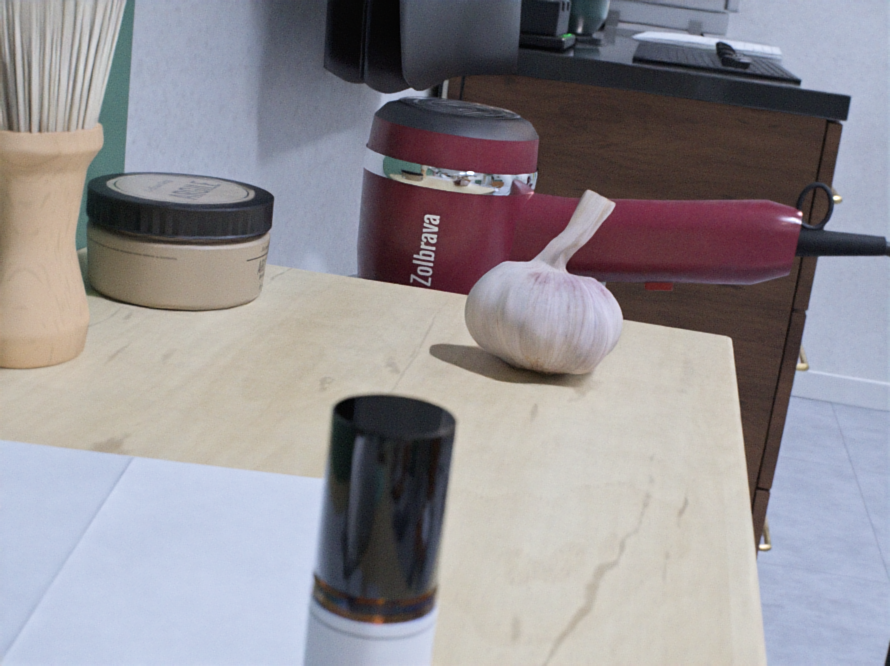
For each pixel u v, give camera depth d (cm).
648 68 146.8
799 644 205.9
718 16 253.2
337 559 19.7
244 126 88.5
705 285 152.9
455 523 35.9
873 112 316.0
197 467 37.3
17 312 43.0
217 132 83.4
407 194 62.5
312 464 38.7
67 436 38.5
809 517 258.1
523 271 48.8
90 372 44.2
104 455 37.3
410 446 19.1
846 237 62.9
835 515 260.6
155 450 38.3
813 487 274.5
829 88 150.6
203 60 78.6
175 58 74.1
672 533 36.9
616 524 37.0
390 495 19.2
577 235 49.4
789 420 316.8
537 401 46.8
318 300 56.6
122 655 27.2
